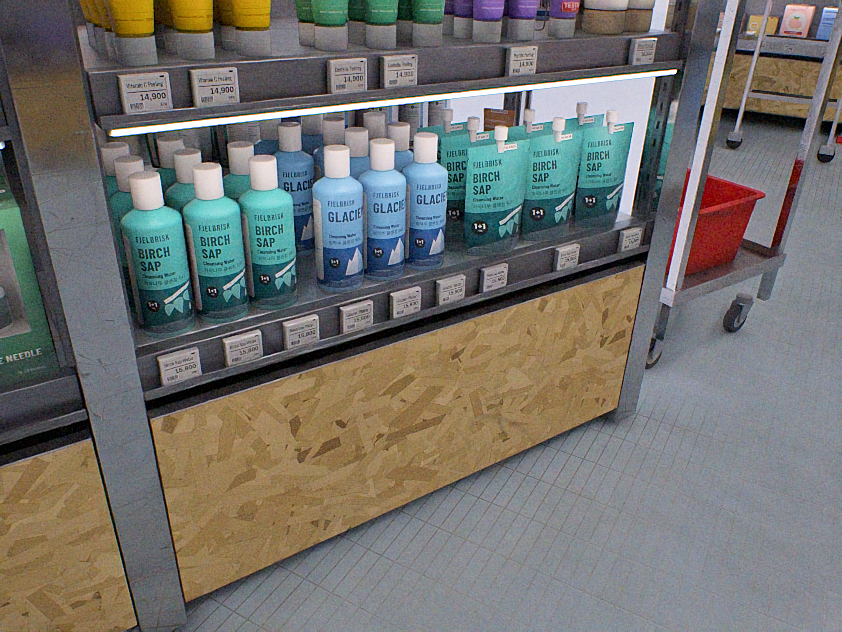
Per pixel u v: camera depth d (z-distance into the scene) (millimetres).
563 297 1164
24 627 840
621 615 1033
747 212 1621
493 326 1095
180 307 827
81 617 881
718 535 1179
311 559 1108
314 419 965
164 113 689
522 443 1271
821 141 3604
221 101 720
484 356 1112
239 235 840
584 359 1272
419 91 844
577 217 1191
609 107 1268
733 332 1798
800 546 1162
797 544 1166
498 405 1185
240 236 844
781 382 1598
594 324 1245
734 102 3803
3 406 733
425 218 984
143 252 780
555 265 1132
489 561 1116
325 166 894
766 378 1611
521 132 1130
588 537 1166
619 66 1017
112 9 661
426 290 1005
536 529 1179
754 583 1092
